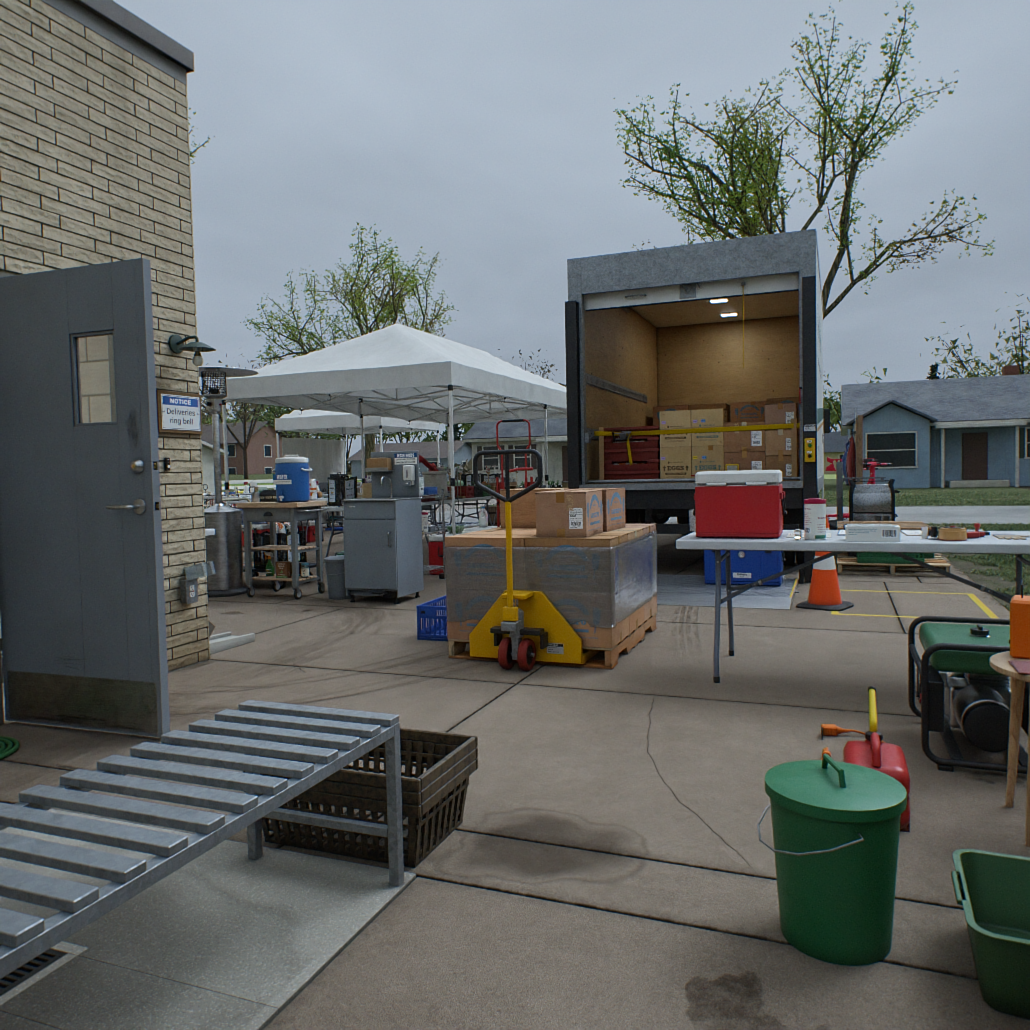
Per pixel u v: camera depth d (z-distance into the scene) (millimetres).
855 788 1850
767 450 8280
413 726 3596
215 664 4881
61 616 3631
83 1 4164
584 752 3216
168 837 1481
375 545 6982
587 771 3013
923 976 1774
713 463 8481
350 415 15607
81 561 3575
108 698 3560
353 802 2319
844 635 5307
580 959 1860
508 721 3637
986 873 1963
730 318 11835
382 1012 1693
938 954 1852
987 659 2913
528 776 2977
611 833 2497
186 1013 1699
